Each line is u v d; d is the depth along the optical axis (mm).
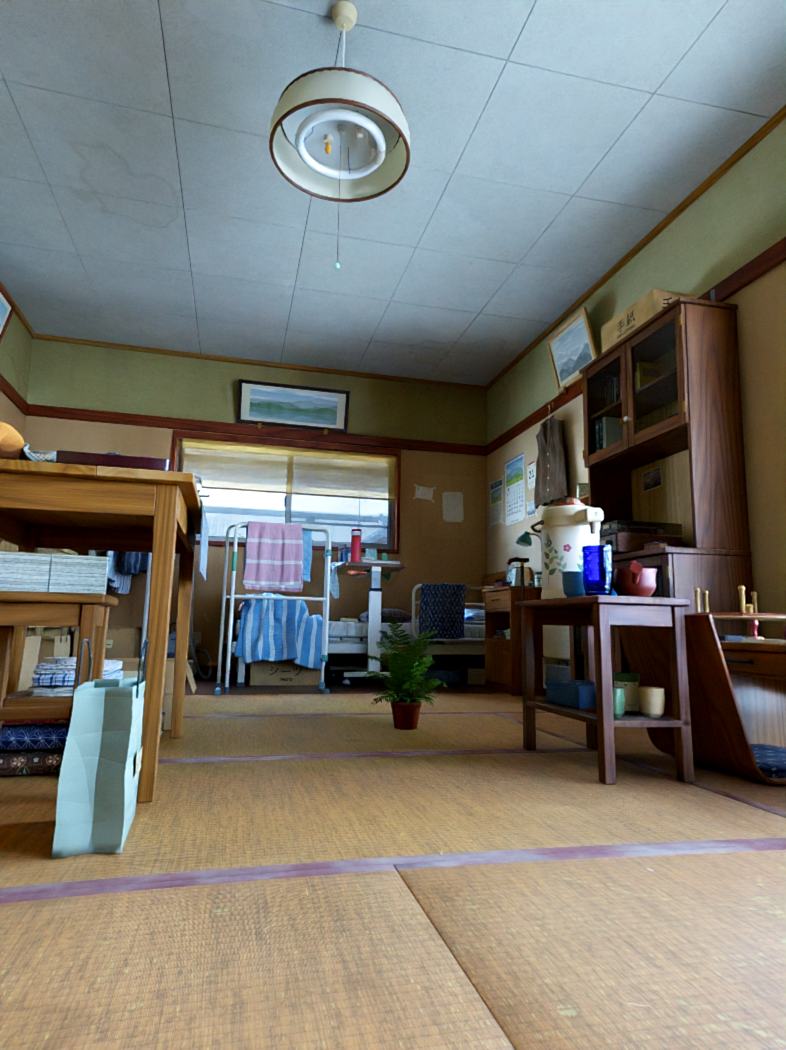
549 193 3151
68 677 1734
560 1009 665
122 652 4245
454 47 2392
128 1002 666
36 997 676
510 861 1066
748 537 2640
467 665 5230
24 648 2223
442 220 3364
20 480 1409
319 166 2284
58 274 3986
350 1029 625
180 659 2175
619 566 2855
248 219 3392
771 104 2639
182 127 2794
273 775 1637
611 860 1090
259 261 3773
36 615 1417
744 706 2186
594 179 3053
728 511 2636
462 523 5398
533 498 4625
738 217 2866
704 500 2617
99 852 1078
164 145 2900
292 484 5133
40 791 1470
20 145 2939
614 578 1817
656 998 692
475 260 3716
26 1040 610
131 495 1458
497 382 5406
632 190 3126
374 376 5377
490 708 3098
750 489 2695
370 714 2782
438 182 3085
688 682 1809
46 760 1612
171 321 4545
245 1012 650
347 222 3396
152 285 4074
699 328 2734
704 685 1754
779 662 1774
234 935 803
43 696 1737
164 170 3055
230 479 5024
